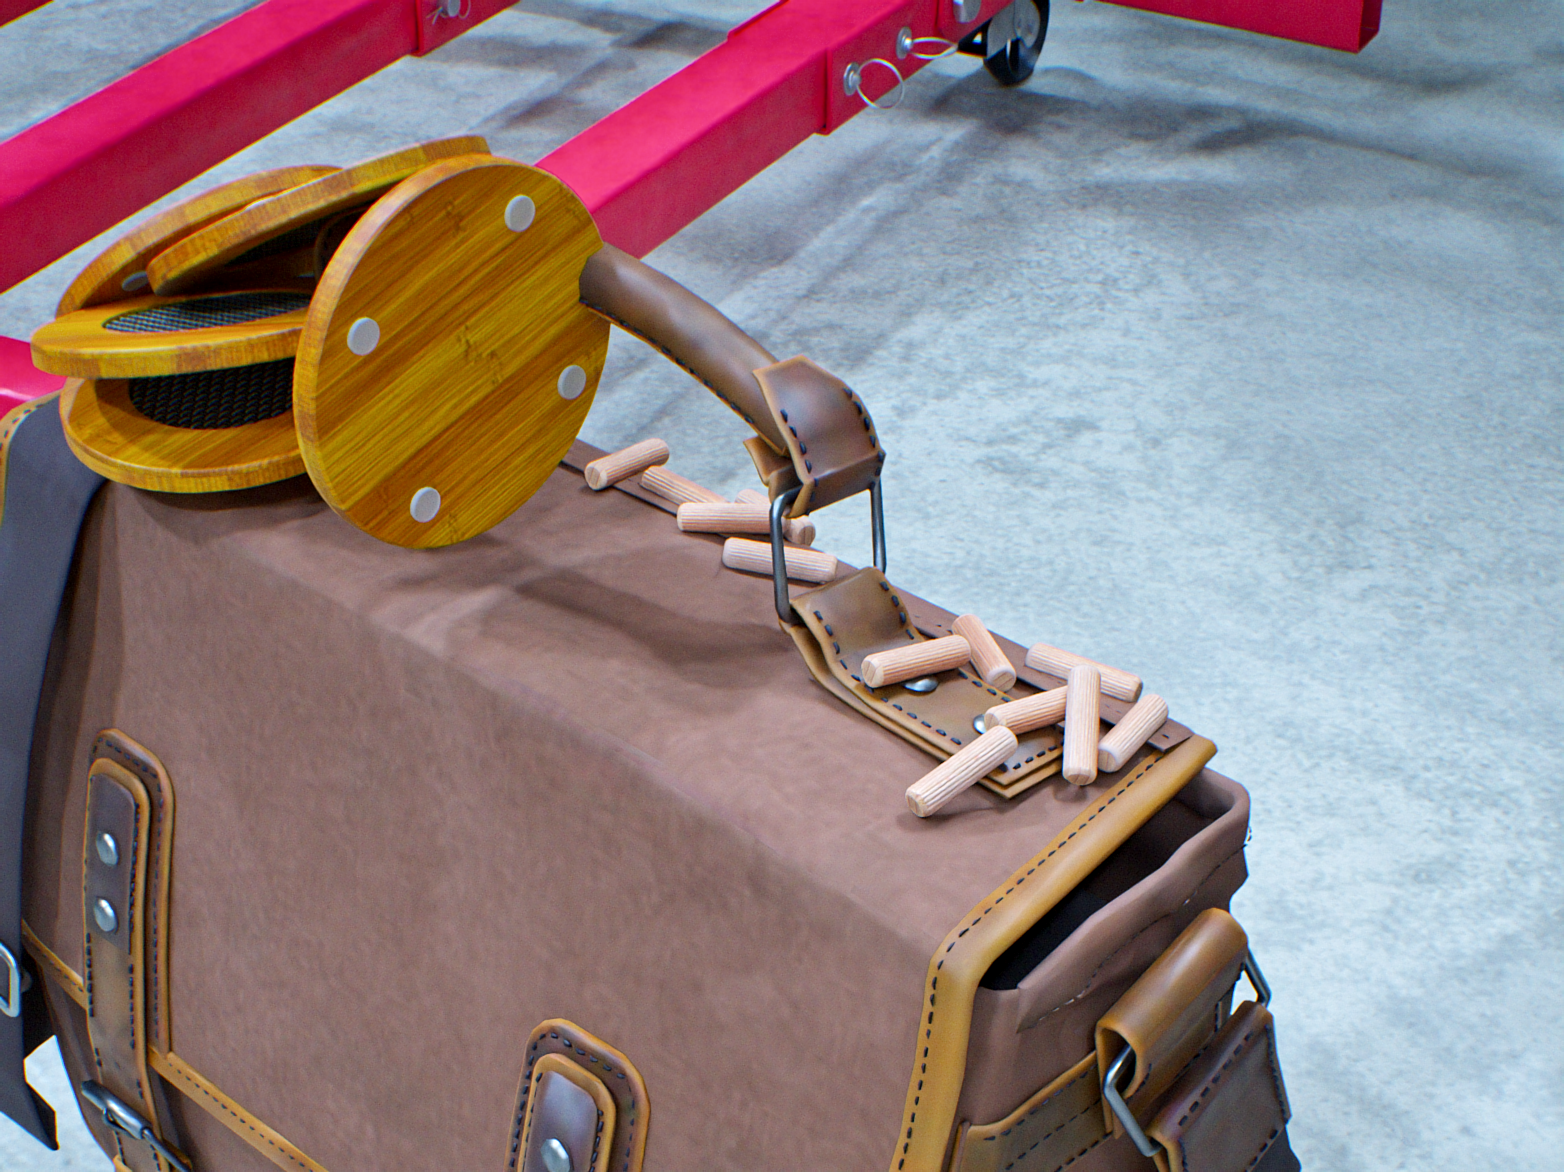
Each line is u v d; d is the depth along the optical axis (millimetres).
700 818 645
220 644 754
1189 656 1259
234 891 781
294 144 1726
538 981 705
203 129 1474
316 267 750
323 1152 790
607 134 1401
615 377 1470
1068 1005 633
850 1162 653
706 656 689
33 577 790
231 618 747
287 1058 786
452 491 689
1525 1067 1042
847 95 1526
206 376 761
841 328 1513
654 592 714
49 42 1886
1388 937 1103
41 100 1800
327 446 650
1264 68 1822
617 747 660
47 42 1886
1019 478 1384
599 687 672
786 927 640
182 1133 880
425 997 735
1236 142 1721
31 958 939
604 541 738
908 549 1331
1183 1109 668
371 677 715
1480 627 1279
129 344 701
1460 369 1481
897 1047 631
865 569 689
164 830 794
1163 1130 667
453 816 710
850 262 1578
